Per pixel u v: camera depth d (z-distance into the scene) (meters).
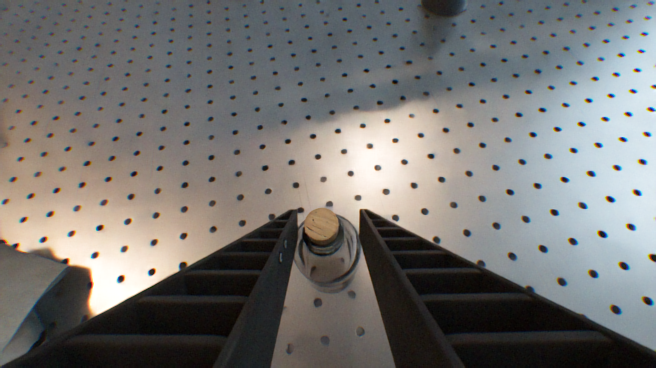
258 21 0.360
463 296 0.059
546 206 0.222
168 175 0.258
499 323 0.059
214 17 0.371
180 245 0.226
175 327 0.059
